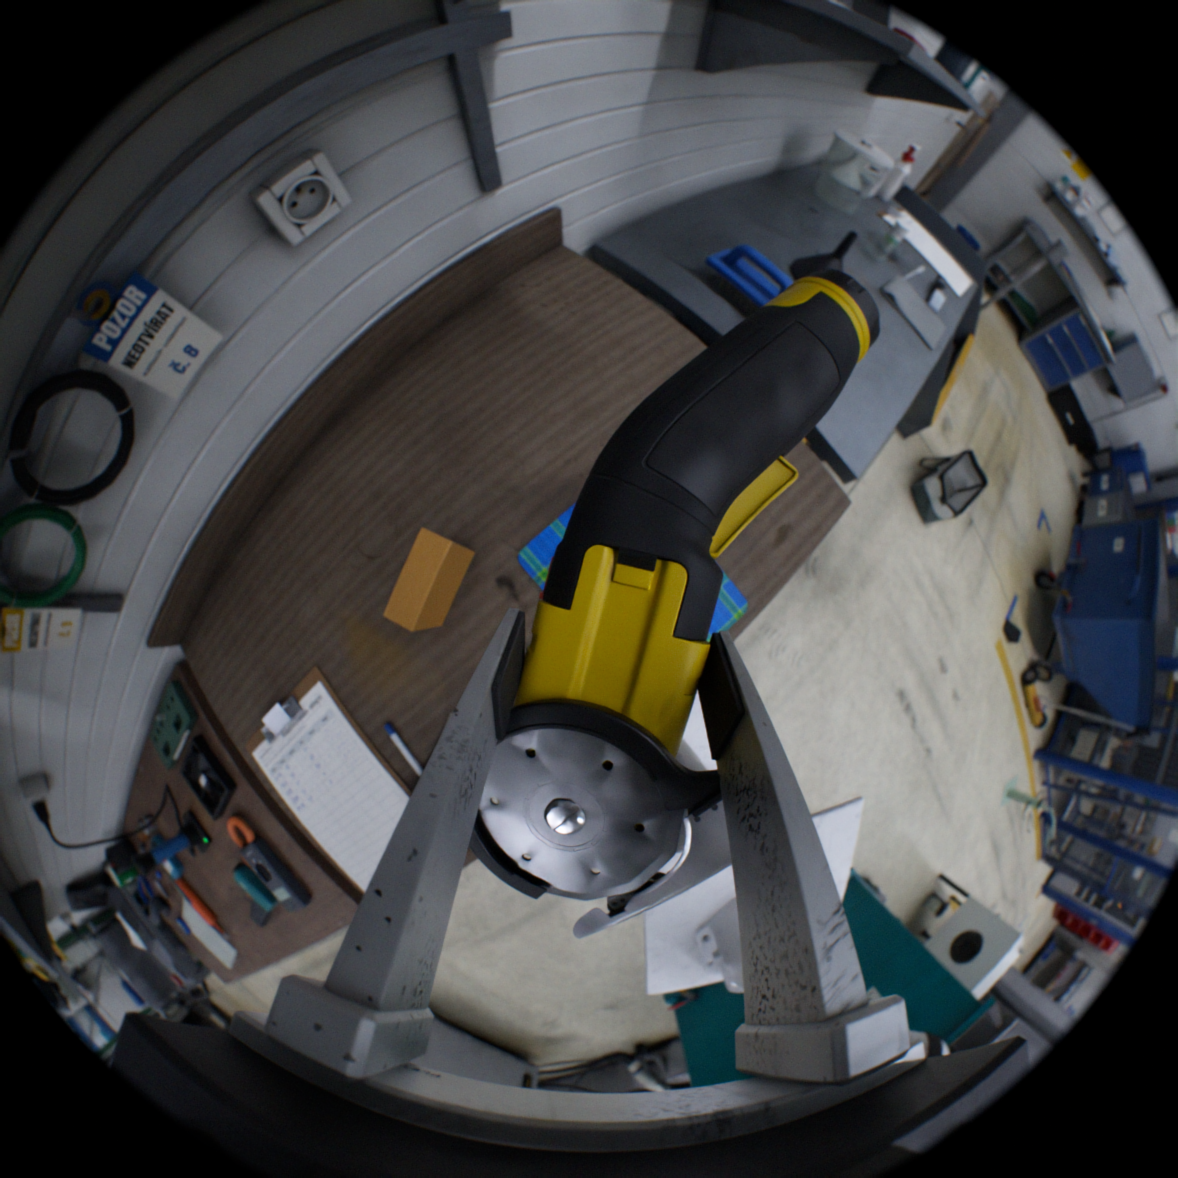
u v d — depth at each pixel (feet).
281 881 1.336
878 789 4.174
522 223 1.198
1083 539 2.964
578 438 1.396
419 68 0.323
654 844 0.308
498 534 1.392
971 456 3.626
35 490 0.305
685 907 1.298
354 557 1.401
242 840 1.391
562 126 0.784
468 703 0.254
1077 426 3.567
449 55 0.310
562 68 0.493
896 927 2.002
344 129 0.412
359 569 1.400
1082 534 3.017
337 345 1.158
